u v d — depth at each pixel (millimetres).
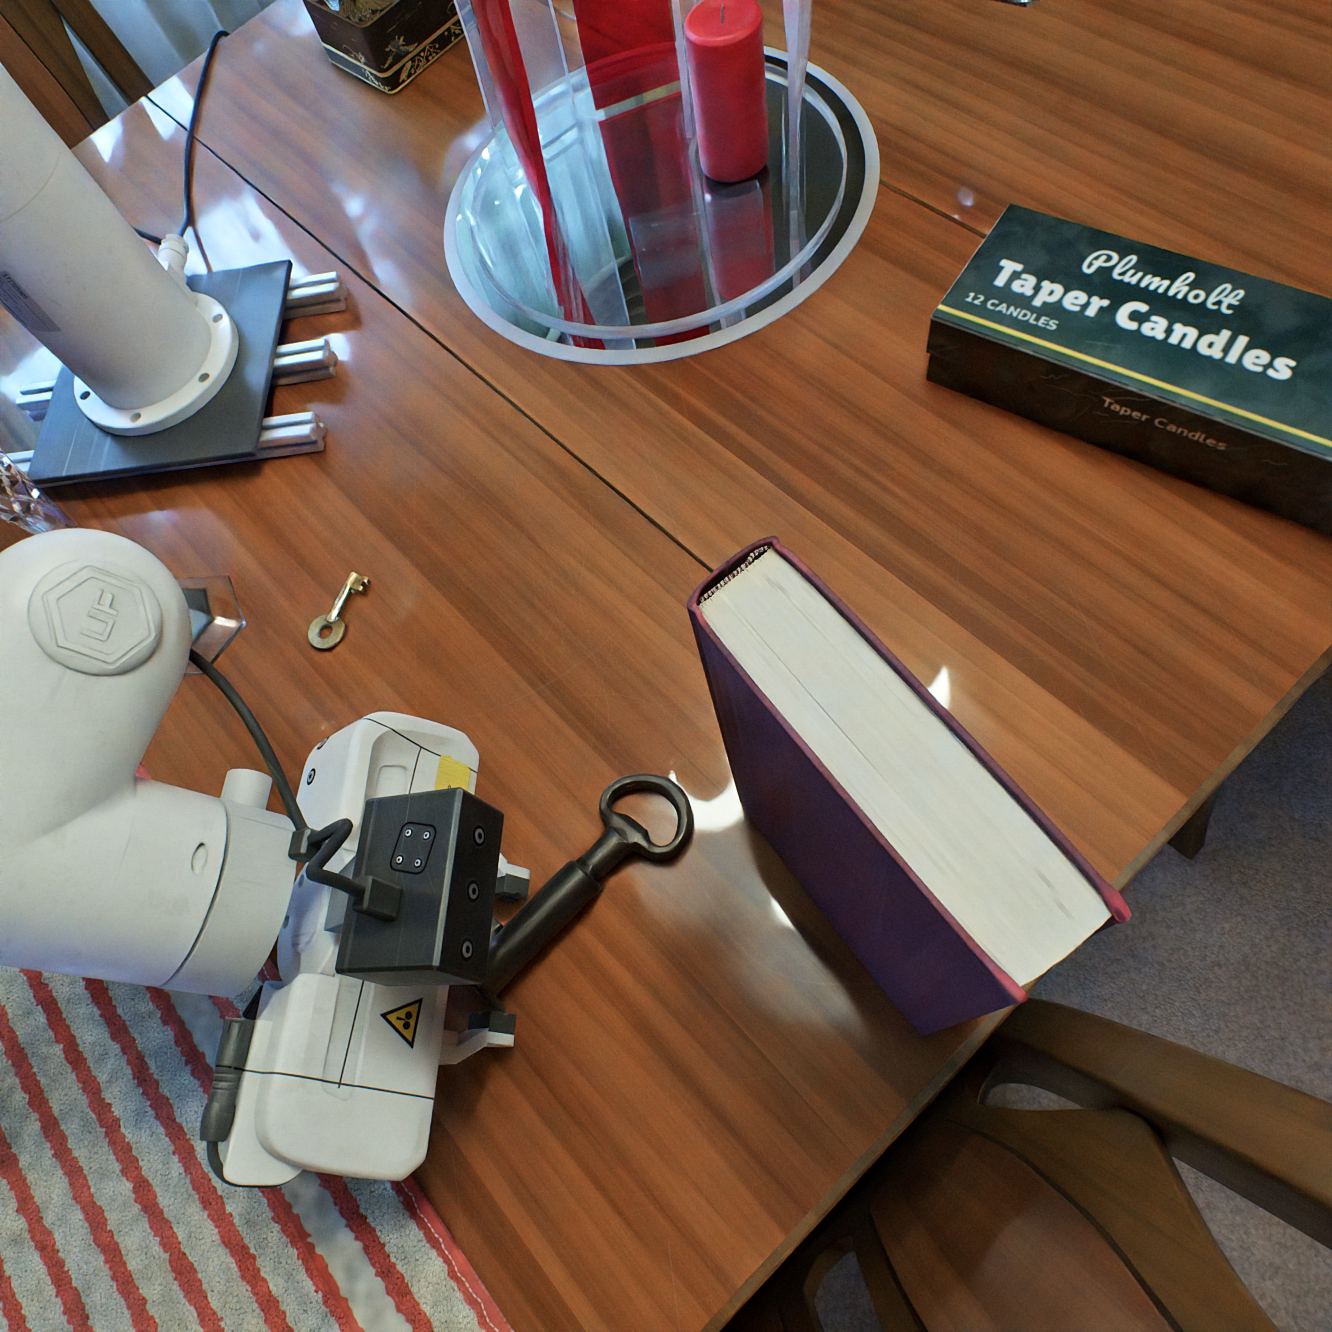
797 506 549
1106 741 461
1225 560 486
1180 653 471
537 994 464
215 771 551
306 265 718
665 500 568
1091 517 510
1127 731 461
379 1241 429
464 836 332
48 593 304
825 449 561
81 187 533
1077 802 452
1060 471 525
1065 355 490
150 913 320
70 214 527
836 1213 646
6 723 296
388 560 589
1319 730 1135
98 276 554
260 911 344
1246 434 457
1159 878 1103
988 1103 904
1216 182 584
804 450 563
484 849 342
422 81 784
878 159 643
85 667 309
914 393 565
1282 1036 1017
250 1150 346
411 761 432
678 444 583
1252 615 472
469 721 532
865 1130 413
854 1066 424
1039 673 481
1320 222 558
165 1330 431
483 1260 421
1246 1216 960
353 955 322
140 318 588
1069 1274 352
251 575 606
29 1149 477
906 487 540
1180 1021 1041
